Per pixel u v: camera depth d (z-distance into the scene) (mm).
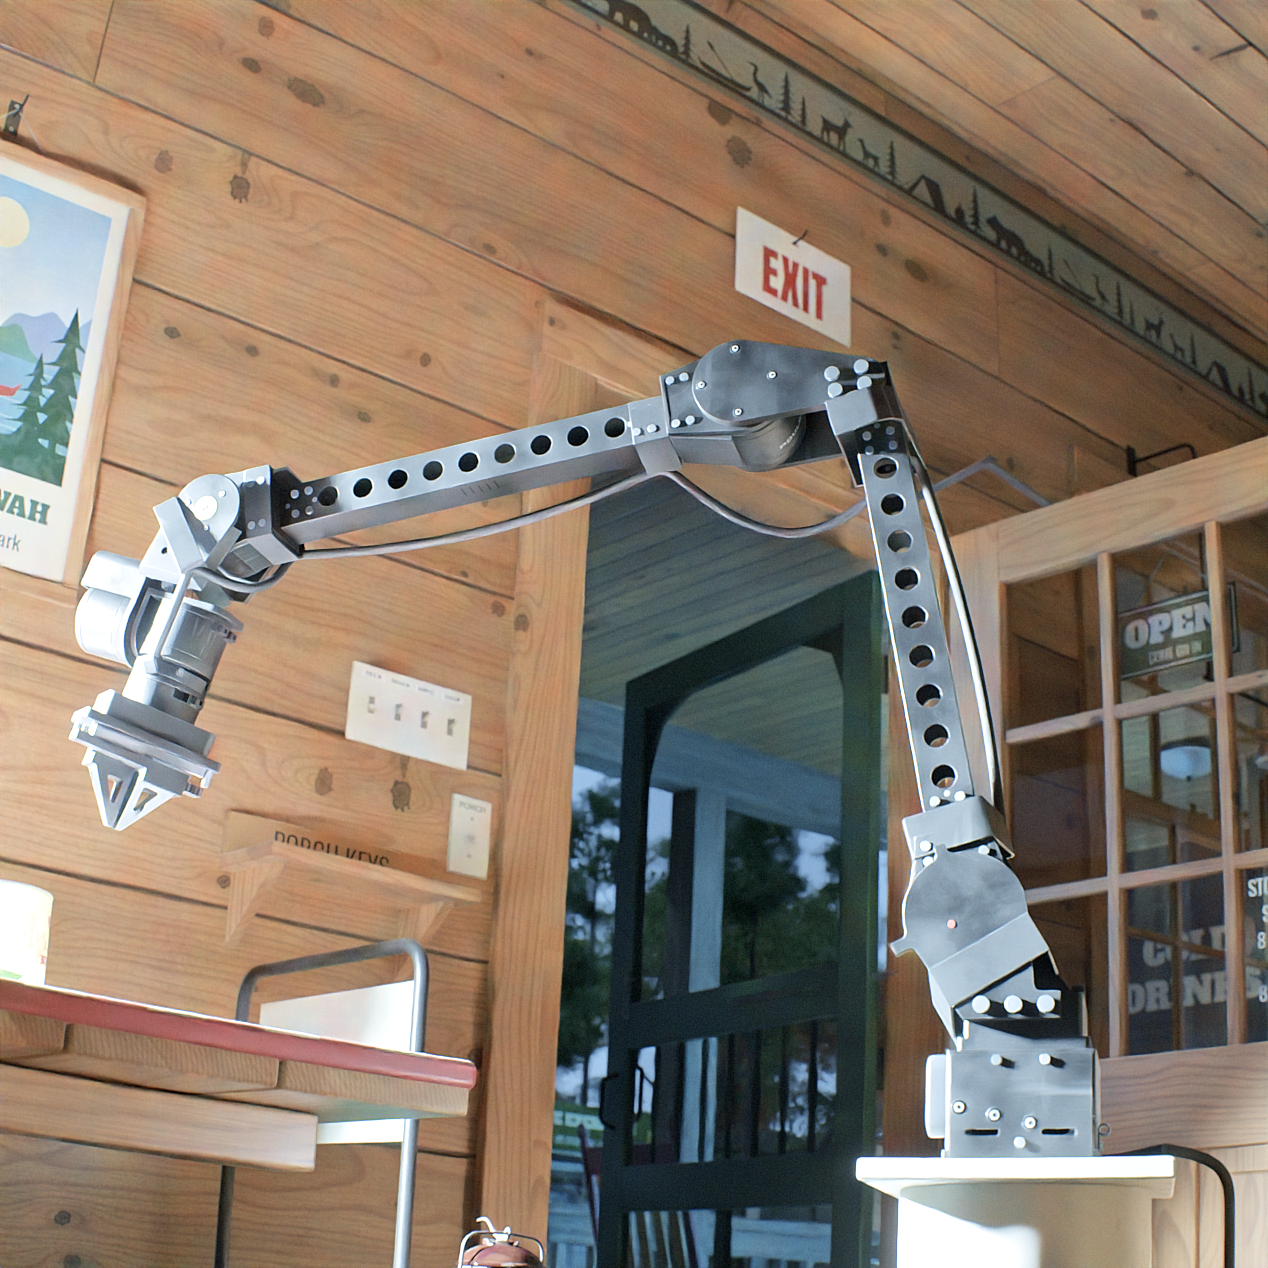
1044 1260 1009
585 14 3340
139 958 2369
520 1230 2625
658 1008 4091
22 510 2387
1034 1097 1060
